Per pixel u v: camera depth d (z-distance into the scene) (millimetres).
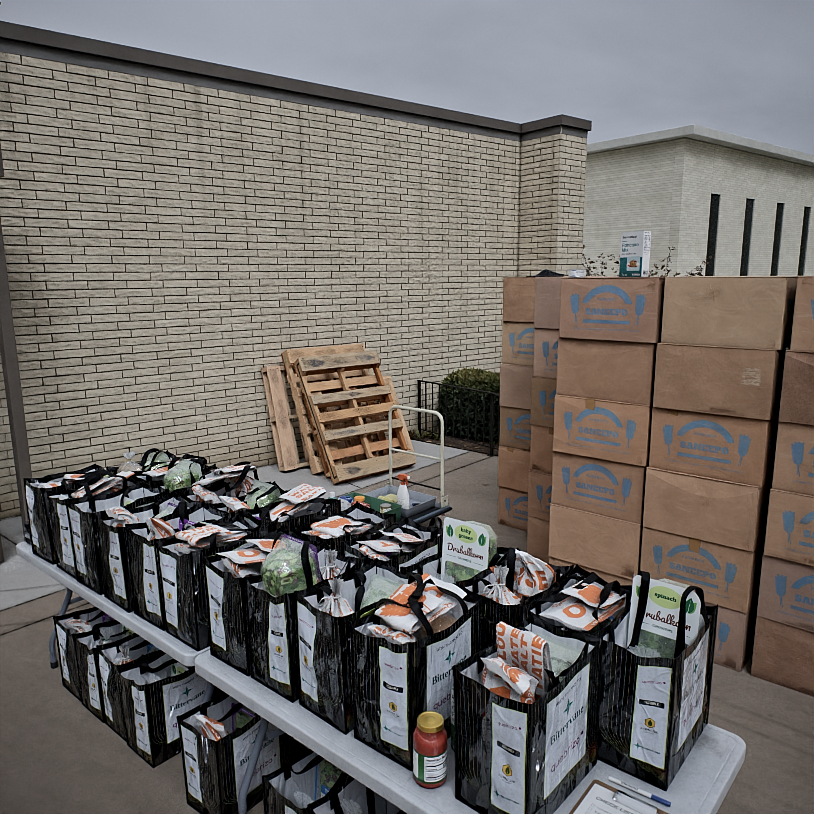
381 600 1827
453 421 7427
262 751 2410
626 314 3264
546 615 1861
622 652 1683
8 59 4905
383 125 7036
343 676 1825
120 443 5807
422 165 7435
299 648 1949
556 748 1553
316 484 6129
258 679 2106
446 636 1775
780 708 2923
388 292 7392
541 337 4160
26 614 3802
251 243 6299
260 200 6294
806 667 2999
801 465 2884
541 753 1497
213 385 6267
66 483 3001
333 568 2195
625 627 1873
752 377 2940
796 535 2927
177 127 5725
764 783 2495
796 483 2908
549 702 1497
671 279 3113
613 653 1695
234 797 2329
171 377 6005
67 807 2412
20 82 4970
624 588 1994
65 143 5213
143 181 5615
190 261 5962
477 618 1886
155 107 5590
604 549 3549
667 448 3249
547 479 4278
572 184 8133
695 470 3178
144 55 5445
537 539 4399
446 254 7844
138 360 5812
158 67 5558
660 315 3196
